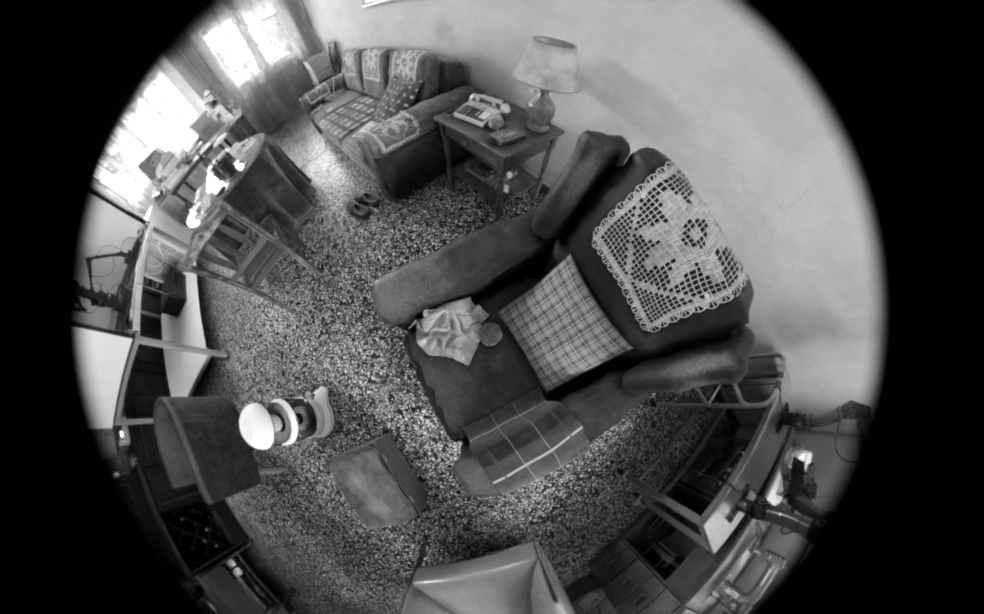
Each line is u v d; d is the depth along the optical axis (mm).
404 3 638
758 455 412
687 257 367
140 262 495
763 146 278
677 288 413
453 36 803
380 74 1059
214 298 1362
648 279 482
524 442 611
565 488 1078
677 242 377
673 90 422
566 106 866
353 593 757
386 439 1007
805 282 343
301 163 1746
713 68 238
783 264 425
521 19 530
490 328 798
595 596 677
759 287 592
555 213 609
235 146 823
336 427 1158
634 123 679
